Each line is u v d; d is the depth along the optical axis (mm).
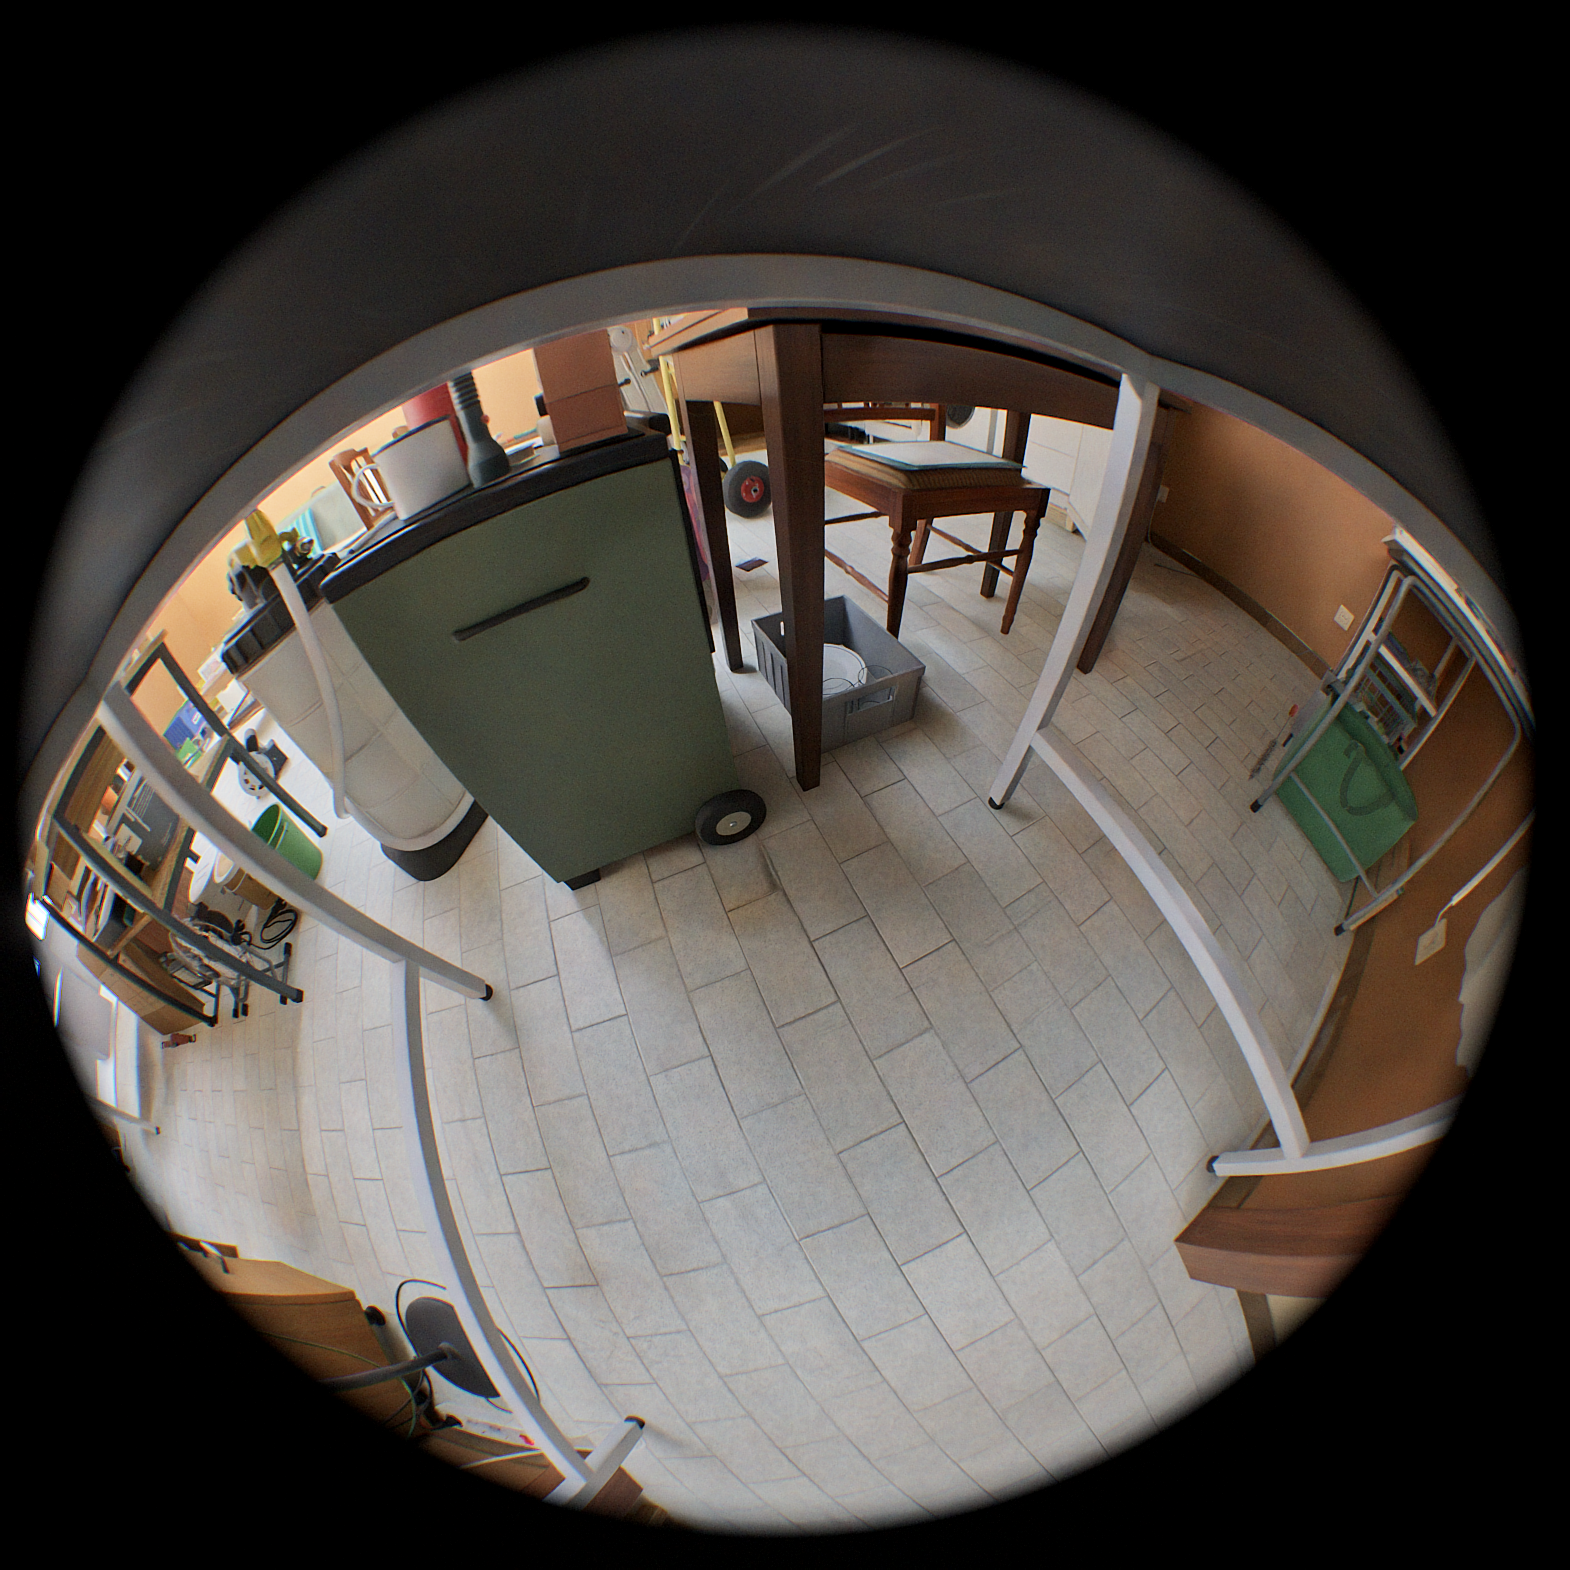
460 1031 560
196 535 75
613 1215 394
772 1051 548
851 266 134
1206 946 357
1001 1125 441
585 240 71
